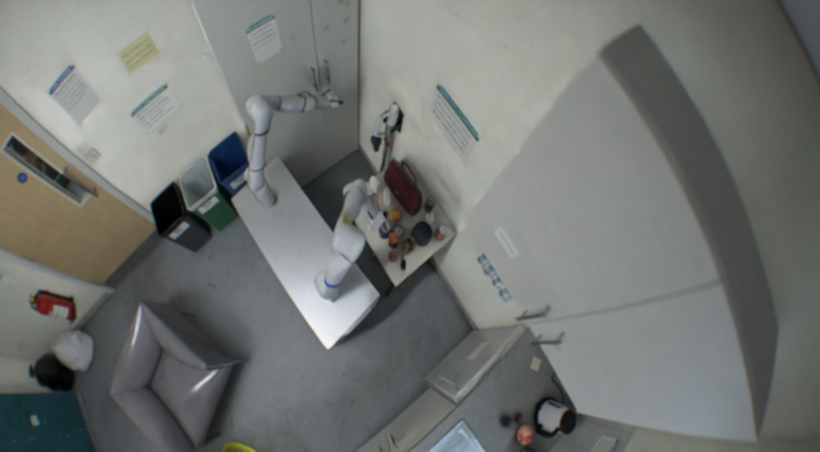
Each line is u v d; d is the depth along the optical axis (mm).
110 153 1234
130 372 1305
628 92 332
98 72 871
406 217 1757
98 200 1340
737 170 340
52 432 1034
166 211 1938
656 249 388
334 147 2323
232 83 1193
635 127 340
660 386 468
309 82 1574
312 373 2123
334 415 2058
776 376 290
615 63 344
